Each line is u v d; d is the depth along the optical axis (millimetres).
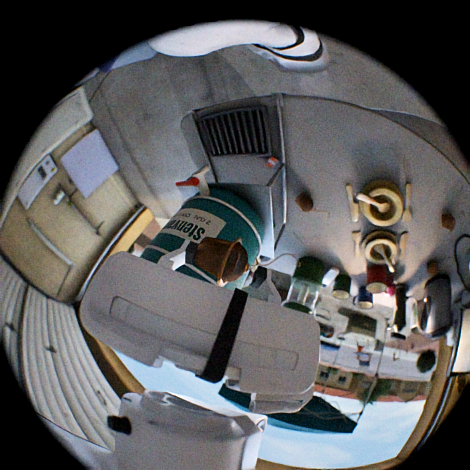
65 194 918
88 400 442
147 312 91
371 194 248
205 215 270
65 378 408
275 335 111
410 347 2217
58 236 1105
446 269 203
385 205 251
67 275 1388
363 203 281
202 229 257
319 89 162
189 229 253
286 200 436
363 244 399
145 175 1610
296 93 202
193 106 689
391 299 522
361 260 469
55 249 1082
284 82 180
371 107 126
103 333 61
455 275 169
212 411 72
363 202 279
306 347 112
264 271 160
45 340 462
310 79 142
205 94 581
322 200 374
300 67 105
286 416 1533
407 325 1659
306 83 160
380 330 2327
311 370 100
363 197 257
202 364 72
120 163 1494
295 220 487
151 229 3168
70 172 879
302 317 129
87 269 1756
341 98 156
